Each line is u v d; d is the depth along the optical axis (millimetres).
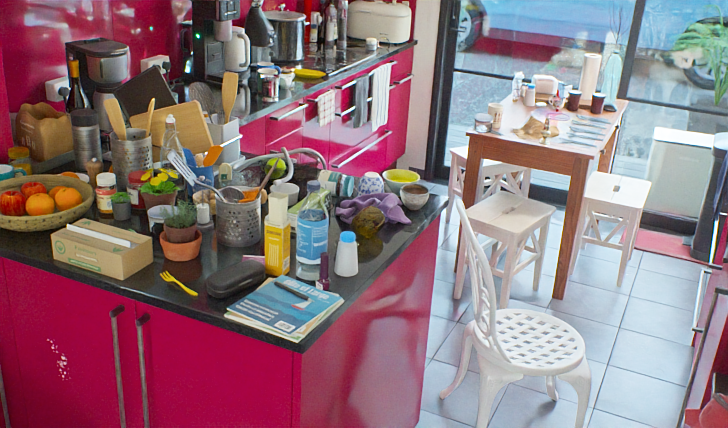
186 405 2010
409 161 5157
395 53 4538
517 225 3477
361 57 4288
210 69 3632
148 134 2424
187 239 2037
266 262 2000
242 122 3194
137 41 3393
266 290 1899
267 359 1827
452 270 4013
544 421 2945
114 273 1947
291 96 3527
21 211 2213
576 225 3615
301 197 2478
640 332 3557
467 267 3999
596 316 3667
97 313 2032
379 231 2278
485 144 3672
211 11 3465
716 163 4022
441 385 3117
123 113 2863
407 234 2269
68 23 3014
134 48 3386
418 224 2337
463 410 2980
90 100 2893
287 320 1780
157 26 3491
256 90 3588
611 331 3553
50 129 2577
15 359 2264
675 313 3730
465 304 3706
